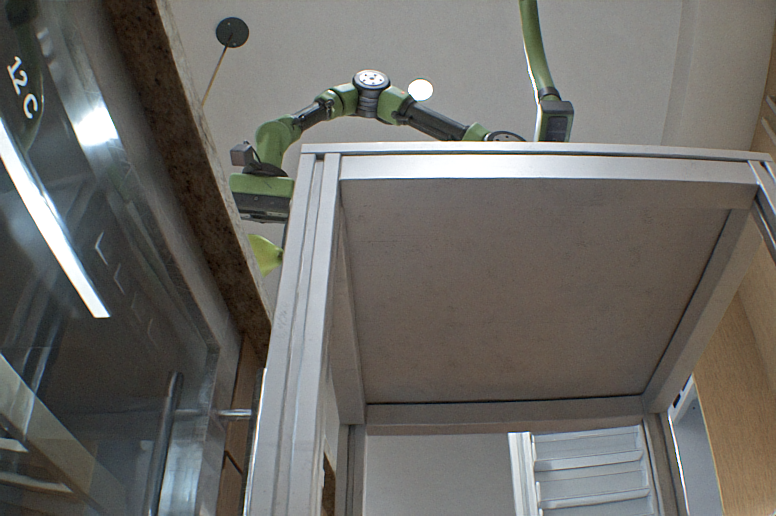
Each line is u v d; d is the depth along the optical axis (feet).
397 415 3.105
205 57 7.334
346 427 3.056
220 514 1.950
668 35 7.026
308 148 2.035
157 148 1.707
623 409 3.084
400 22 7.055
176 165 1.848
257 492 1.280
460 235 2.292
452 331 2.714
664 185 1.943
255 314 2.377
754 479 6.580
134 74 1.606
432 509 17.866
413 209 2.200
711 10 6.232
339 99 3.370
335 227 1.839
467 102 7.875
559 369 2.945
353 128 8.174
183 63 1.655
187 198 1.947
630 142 8.280
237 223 2.097
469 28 7.104
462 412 3.108
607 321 2.674
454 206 2.189
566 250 2.349
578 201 2.000
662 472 2.828
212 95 7.748
